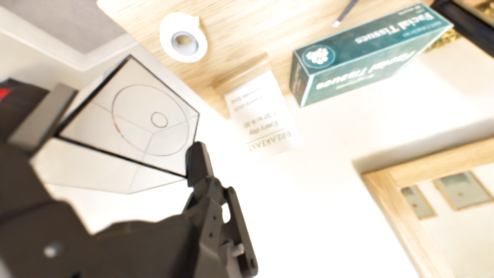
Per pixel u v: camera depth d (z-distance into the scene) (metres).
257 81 0.267
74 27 0.724
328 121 0.392
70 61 0.773
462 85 0.343
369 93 0.390
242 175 0.402
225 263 0.083
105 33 0.782
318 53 0.246
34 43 0.662
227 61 0.243
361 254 0.291
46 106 0.052
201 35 0.175
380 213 0.304
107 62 0.783
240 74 0.253
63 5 0.646
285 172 0.377
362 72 0.268
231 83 0.265
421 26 0.225
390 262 0.277
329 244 0.308
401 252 0.278
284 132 0.237
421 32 0.222
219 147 0.448
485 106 0.319
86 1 0.655
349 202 0.323
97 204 0.492
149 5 0.150
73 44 0.786
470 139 0.307
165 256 0.055
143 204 0.449
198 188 0.107
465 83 0.343
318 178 0.354
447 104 0.338
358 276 0.282
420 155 0.319
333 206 0.328
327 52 0.242
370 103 0.381
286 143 0.234
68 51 0.778
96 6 0.678
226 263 0.083
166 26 0.156
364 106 0.382
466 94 0.335
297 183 0.361
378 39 0.232
